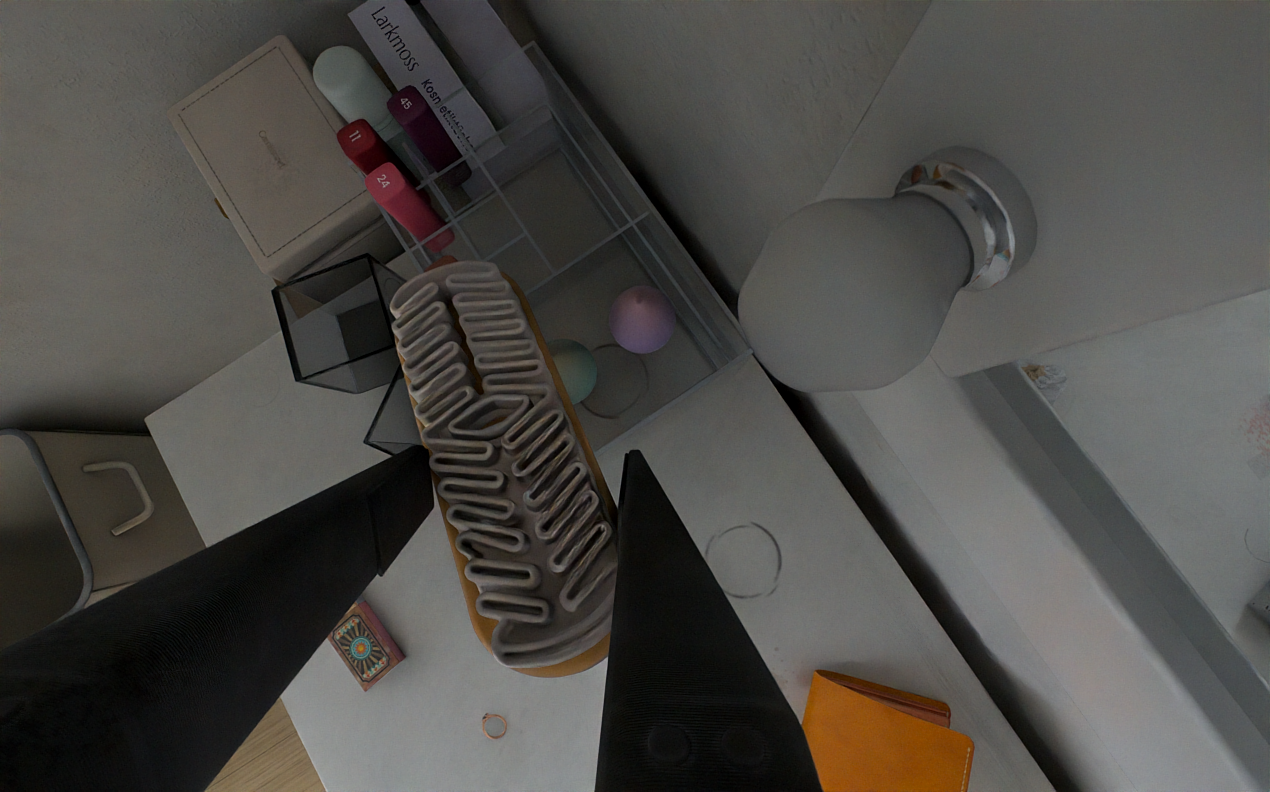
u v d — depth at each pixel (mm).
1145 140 81
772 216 313
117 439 856
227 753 81
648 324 291
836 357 106
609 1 345
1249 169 72
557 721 414
